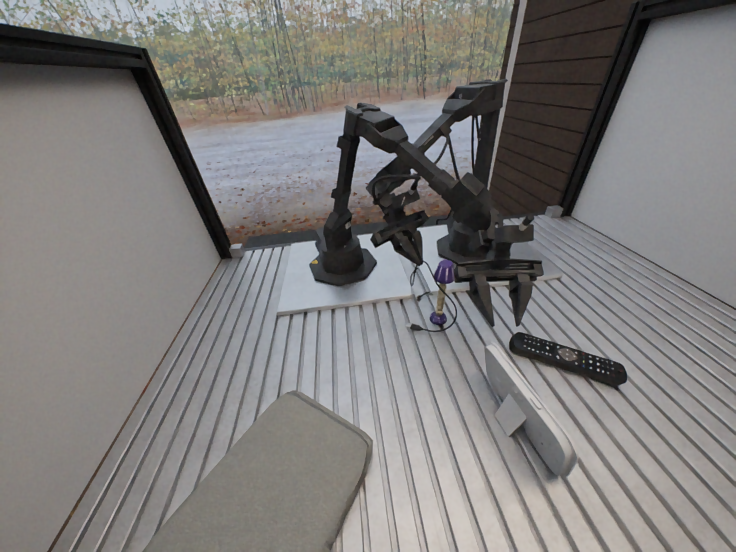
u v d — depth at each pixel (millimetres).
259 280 857
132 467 451
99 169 533
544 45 1693
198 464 447
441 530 360
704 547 329
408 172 660
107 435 480
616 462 403
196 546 341
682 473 387
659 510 358
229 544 339
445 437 461
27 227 400
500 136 2275
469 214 536
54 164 450
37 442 379
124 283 557
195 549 338
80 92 514
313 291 767
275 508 365
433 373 546
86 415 449
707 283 659
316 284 793
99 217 519
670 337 569
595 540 341
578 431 441
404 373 553
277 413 472
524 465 410
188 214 816
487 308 471
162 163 726
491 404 487
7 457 346
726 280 625
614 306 650
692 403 461
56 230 440
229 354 628
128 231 584
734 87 574
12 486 347
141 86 672
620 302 660
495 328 626
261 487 385
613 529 347
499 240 436
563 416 461
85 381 454
